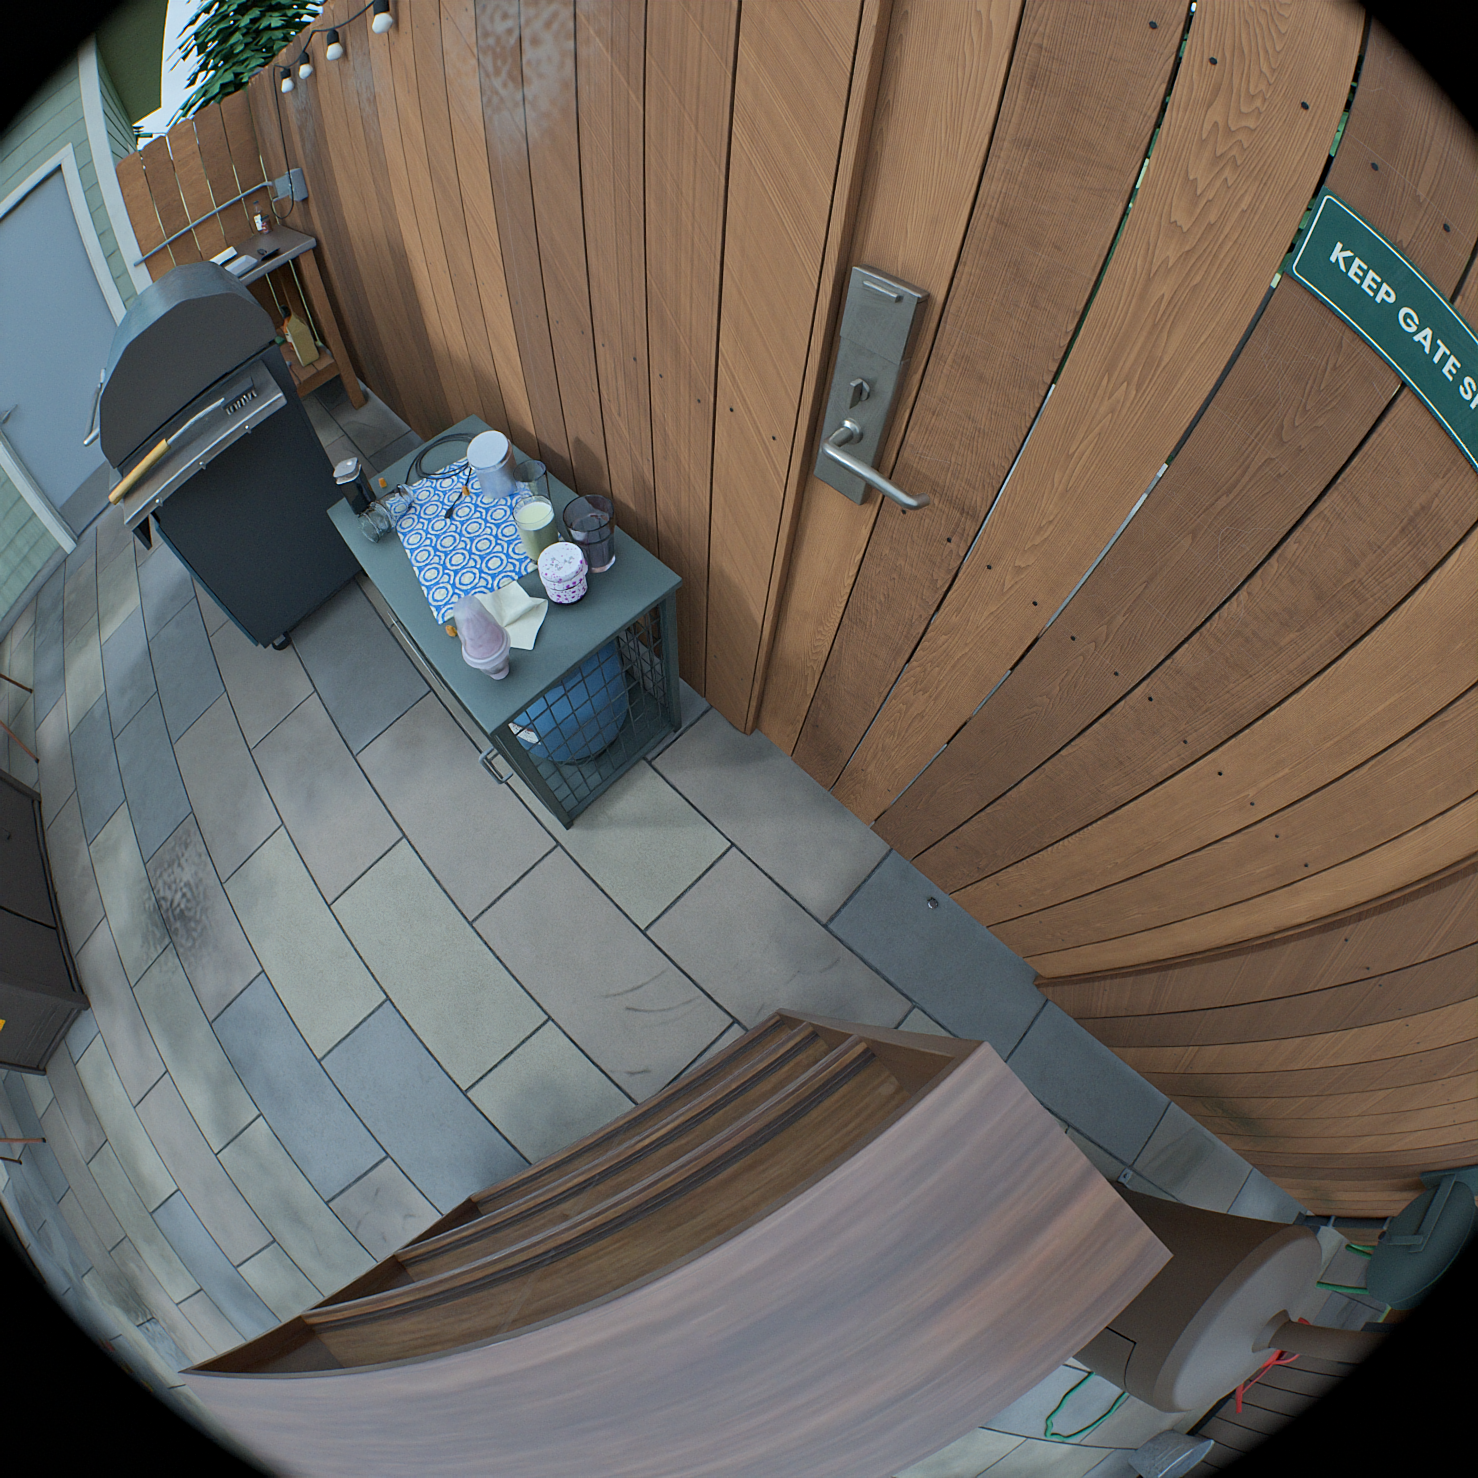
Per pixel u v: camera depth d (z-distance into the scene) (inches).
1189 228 10.39
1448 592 9.09
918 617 32.34
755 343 25.90
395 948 48.68
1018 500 22.72
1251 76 4.77
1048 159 11.94
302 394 76.15
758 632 44.75
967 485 24.22
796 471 30.23
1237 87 5.46
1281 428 12.21
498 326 41.39
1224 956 26.77
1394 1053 15.27
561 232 28.55
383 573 39.83
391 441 82.57
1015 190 13.60
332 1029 43.54
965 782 39.02
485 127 24.60
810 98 14.44
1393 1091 15.37
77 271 37.43
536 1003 48.11
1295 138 5.33
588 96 19.31
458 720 60.91
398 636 65.24
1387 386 8.08
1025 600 25.88
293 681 61.27
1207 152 8.02
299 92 32.22
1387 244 5.17
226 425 32.76
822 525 33.13
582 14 14.85
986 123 12.21
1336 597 13.46
